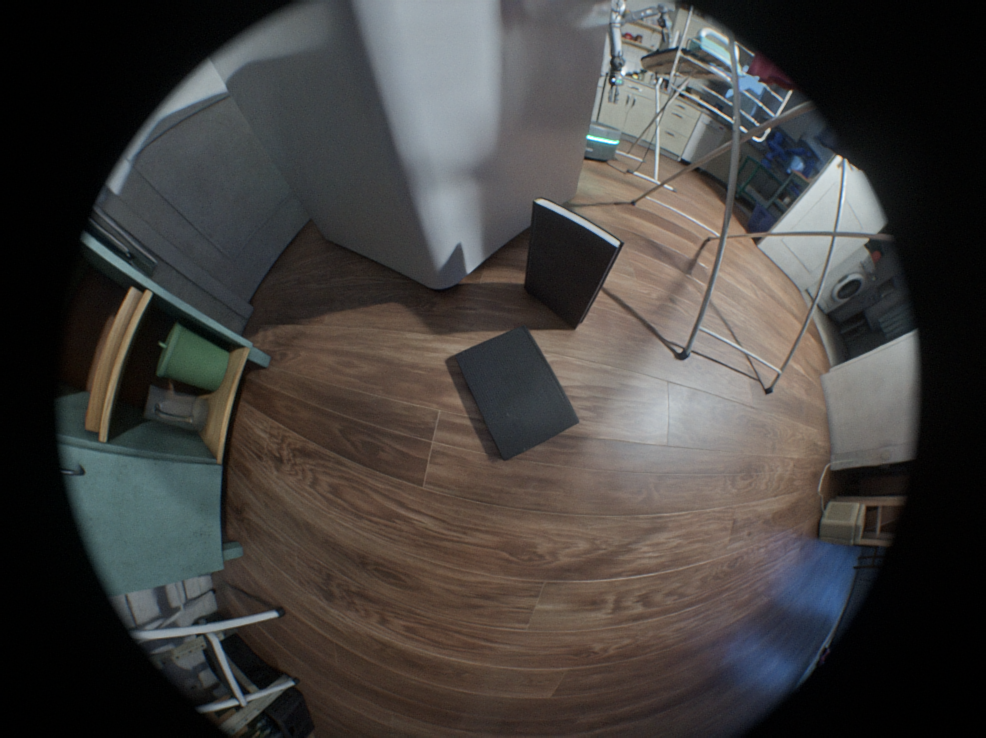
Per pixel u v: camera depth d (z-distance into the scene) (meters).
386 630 0.253
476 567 0.309
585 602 0.266
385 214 0.270
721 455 0.320
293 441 0.389
